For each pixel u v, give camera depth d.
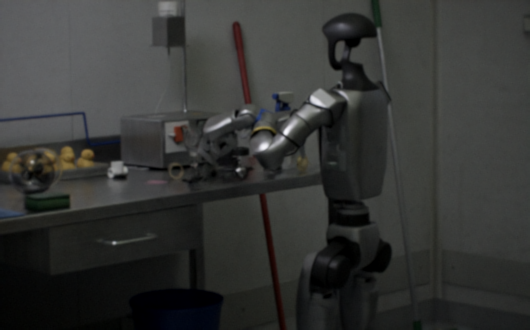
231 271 4.826
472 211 5.454
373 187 3.609
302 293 3.566
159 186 3.724
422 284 5.576
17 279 4.198
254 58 4.820
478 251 5.452
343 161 3.534
